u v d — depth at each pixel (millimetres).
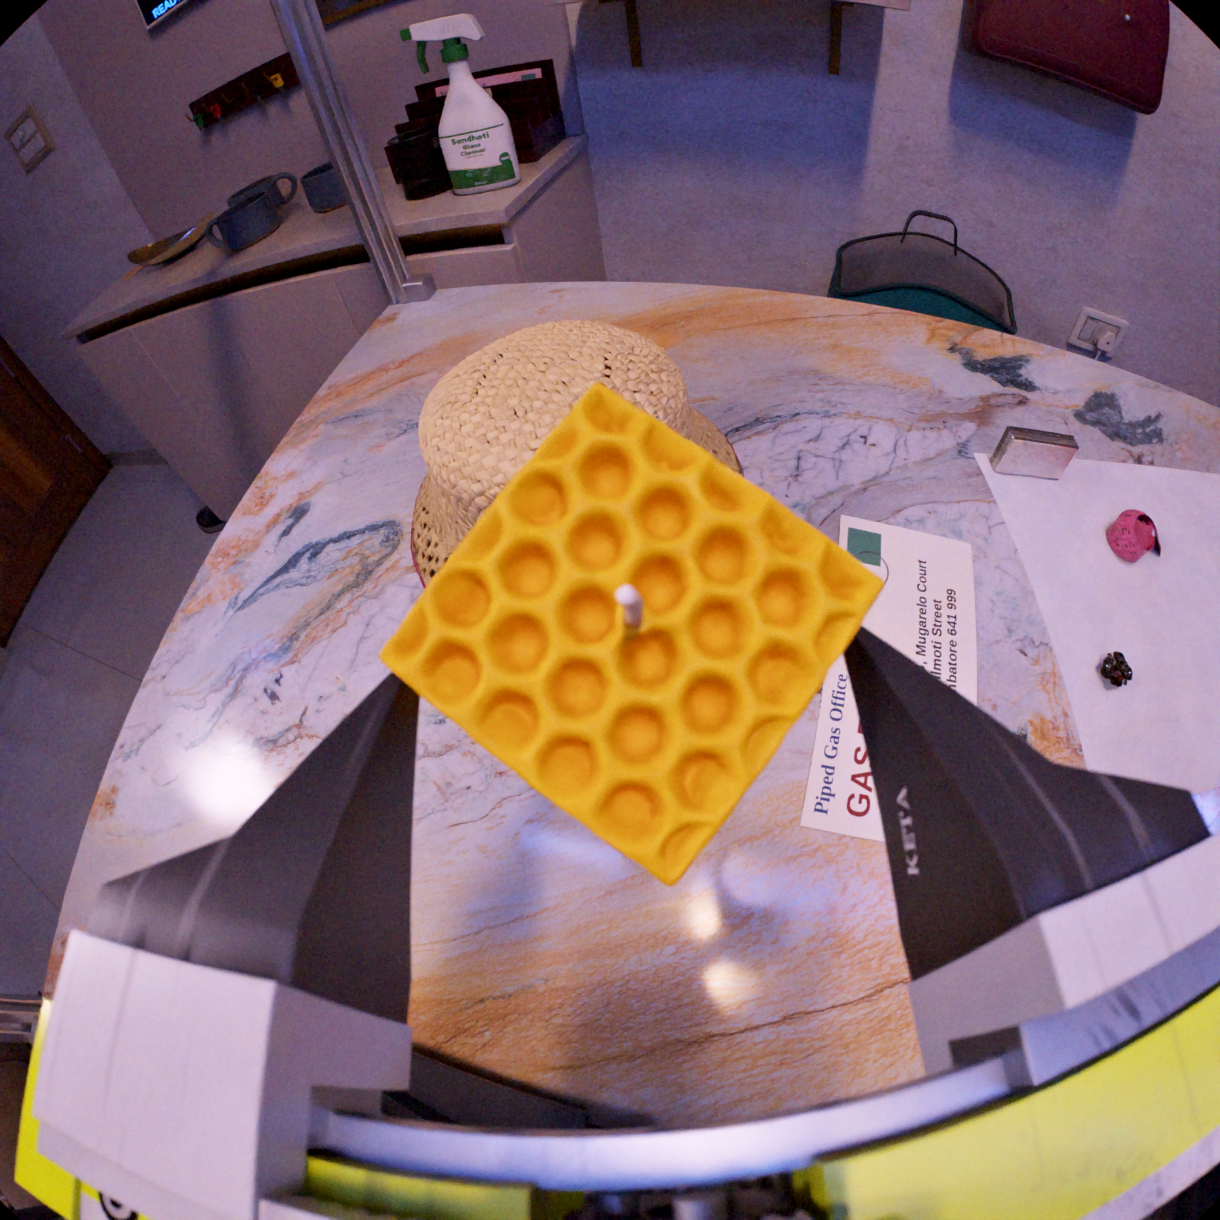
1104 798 54
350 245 618
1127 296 638
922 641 317
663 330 502
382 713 87
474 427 296
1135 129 395
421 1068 213
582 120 697
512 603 86
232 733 344
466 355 520
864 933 246
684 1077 222
